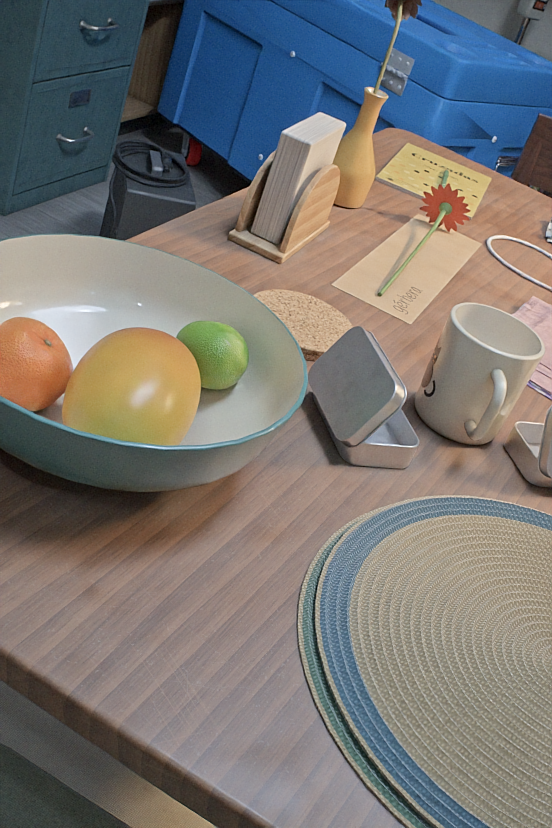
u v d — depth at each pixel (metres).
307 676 0.537
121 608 0.540
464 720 0.537
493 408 0.727
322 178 0.961
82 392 0.589
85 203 2.708
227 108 2.865
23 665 0.490
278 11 2.619
